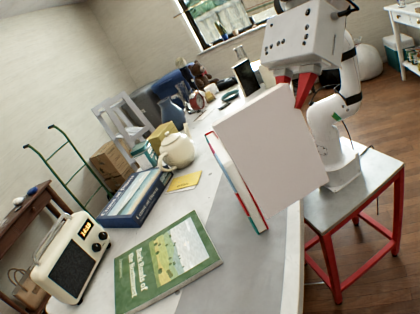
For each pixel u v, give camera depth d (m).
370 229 1.097
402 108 1.688
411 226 0.969
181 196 0.805
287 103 0.354
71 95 2.567
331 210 0.688
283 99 0.352
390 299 0.779
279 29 0.358
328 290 0.970
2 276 1.502
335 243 1.150
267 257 0.464
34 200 1.687
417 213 0.998
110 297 0.557
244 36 2.827
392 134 1.534
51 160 2.204
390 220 1.067
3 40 1.868
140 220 0.769
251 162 0.378
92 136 2.734
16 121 1.935
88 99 2.782
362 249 1.039
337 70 2.433
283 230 0.500
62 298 0.539
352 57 0.531
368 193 0.660
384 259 0.933
